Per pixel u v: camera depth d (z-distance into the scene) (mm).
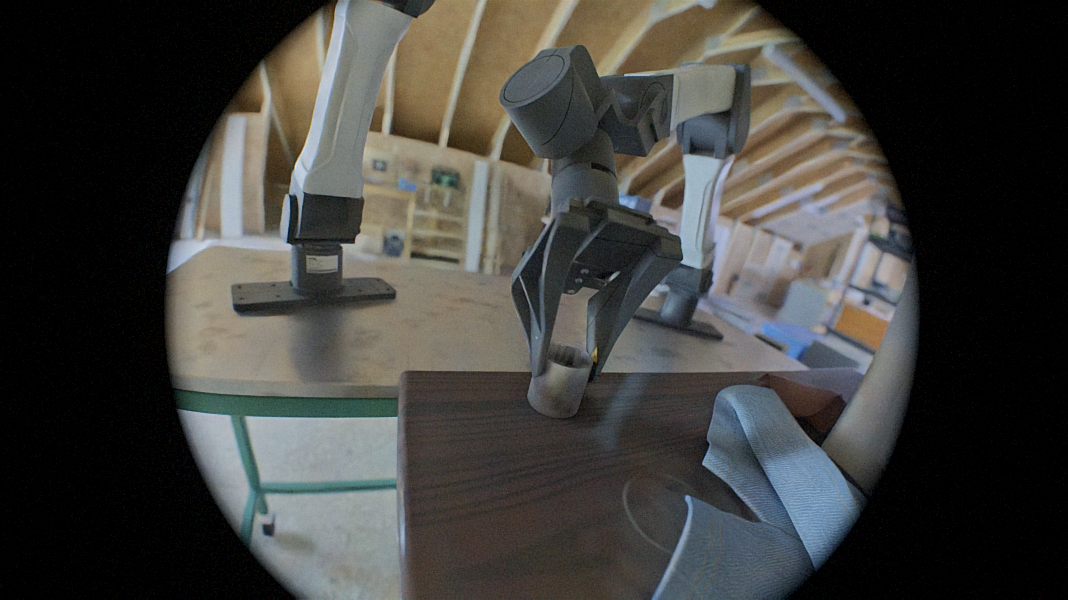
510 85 225
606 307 261
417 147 3365
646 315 654
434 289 538
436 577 128
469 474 185
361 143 319
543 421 246
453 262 3814
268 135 3527
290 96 2996
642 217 217
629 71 2930
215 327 287
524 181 3903
